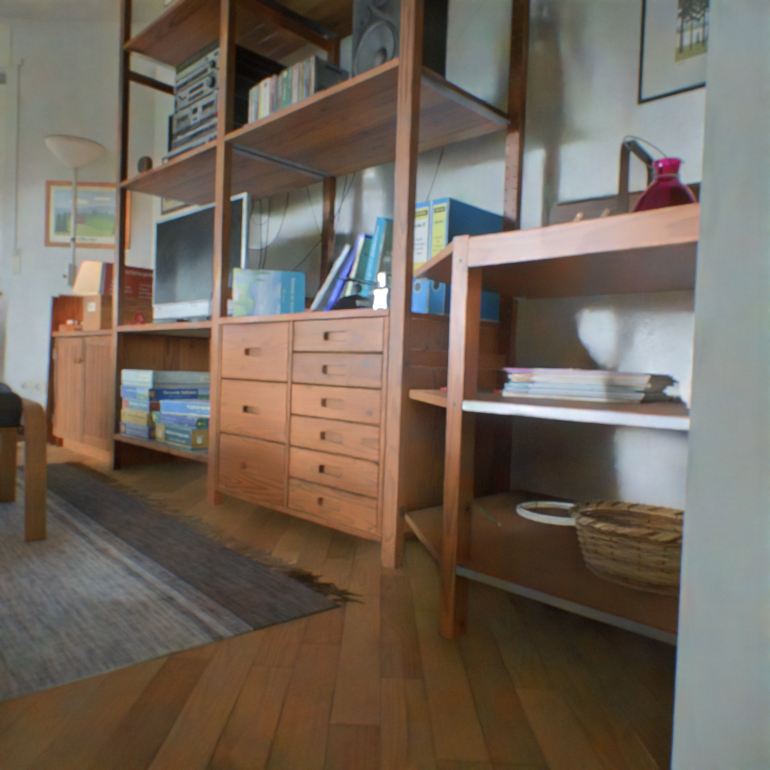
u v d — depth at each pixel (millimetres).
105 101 3778
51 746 782
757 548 93
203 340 3082
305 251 2734
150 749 783
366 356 1591
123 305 2717
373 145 2068
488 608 1290
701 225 136
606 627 1214
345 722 858
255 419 1945
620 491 1730
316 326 1734
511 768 771
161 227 2708
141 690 922
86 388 3025
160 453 2950
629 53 1718
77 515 1906
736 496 101
